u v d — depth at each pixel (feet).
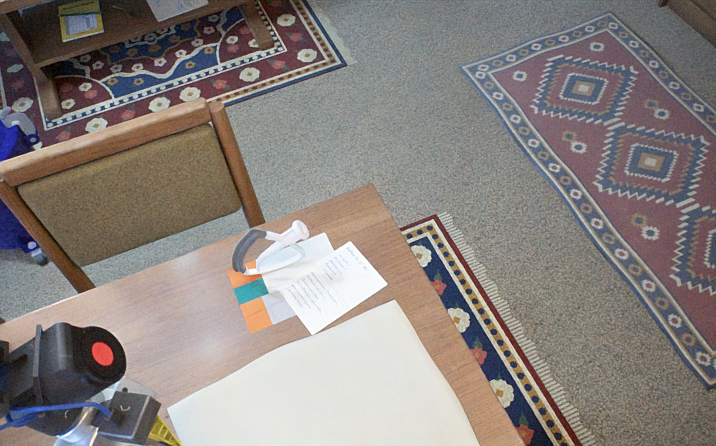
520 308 5.929
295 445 2.868
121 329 3.231
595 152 6.886
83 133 7.393
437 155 6.992
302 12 8.419
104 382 1.797
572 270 6.124
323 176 6.904
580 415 5.358
